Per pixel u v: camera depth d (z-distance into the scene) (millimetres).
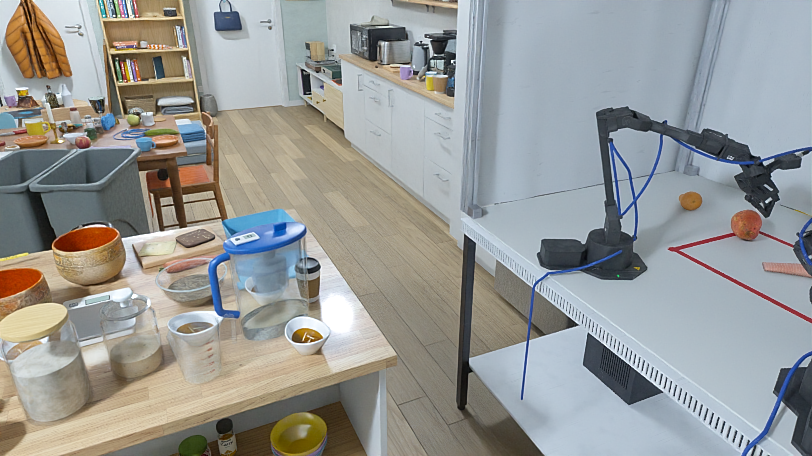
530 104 1968
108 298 1451
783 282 1577
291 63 7094
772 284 1567
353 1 6126
